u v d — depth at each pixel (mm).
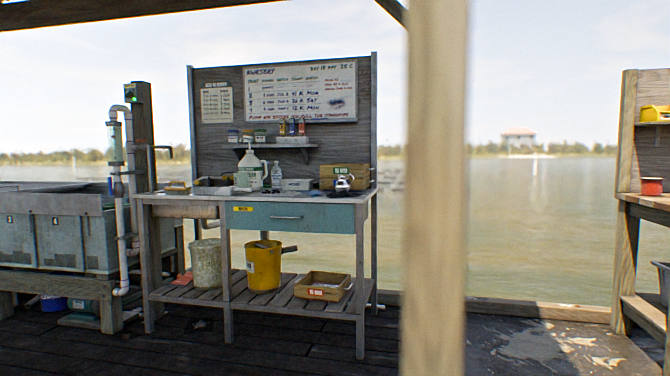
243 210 2125
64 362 2065
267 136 2688
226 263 2200
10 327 2488
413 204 534
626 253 2256
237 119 2730
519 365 1992
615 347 2161
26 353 2162
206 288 2381
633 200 2110
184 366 2015
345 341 2261
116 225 2370
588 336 2291
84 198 2284
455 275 530
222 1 2834
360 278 2014
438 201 525
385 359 2062
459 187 517
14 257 2486
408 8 510
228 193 2155
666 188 2245
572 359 2043
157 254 2565
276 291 2359
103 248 2303
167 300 2332
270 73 2626
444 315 540
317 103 2567
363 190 2352
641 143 2252
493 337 2290
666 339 1834
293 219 2059
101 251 2309
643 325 2068
